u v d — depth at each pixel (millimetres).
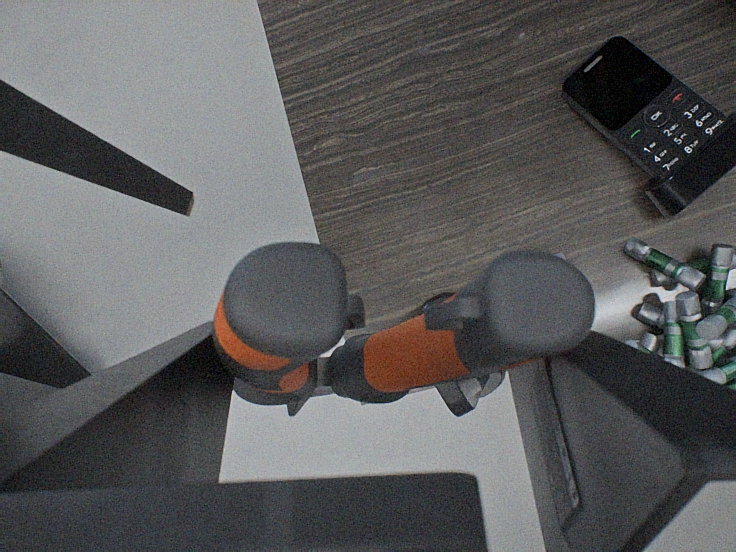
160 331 499
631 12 436
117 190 135
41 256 523
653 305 426
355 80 473
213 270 493
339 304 91
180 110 503
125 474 94
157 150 506
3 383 148
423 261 458
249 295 86
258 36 493
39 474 72
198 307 494
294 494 57
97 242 513
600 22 440
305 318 88
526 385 132
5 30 537
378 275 464
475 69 456
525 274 98
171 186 145
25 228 527
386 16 470
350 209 470
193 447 124
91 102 519
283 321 87
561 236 439
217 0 500
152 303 502
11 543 56
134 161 136
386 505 56
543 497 123
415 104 463
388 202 465
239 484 58
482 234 450
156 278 502
